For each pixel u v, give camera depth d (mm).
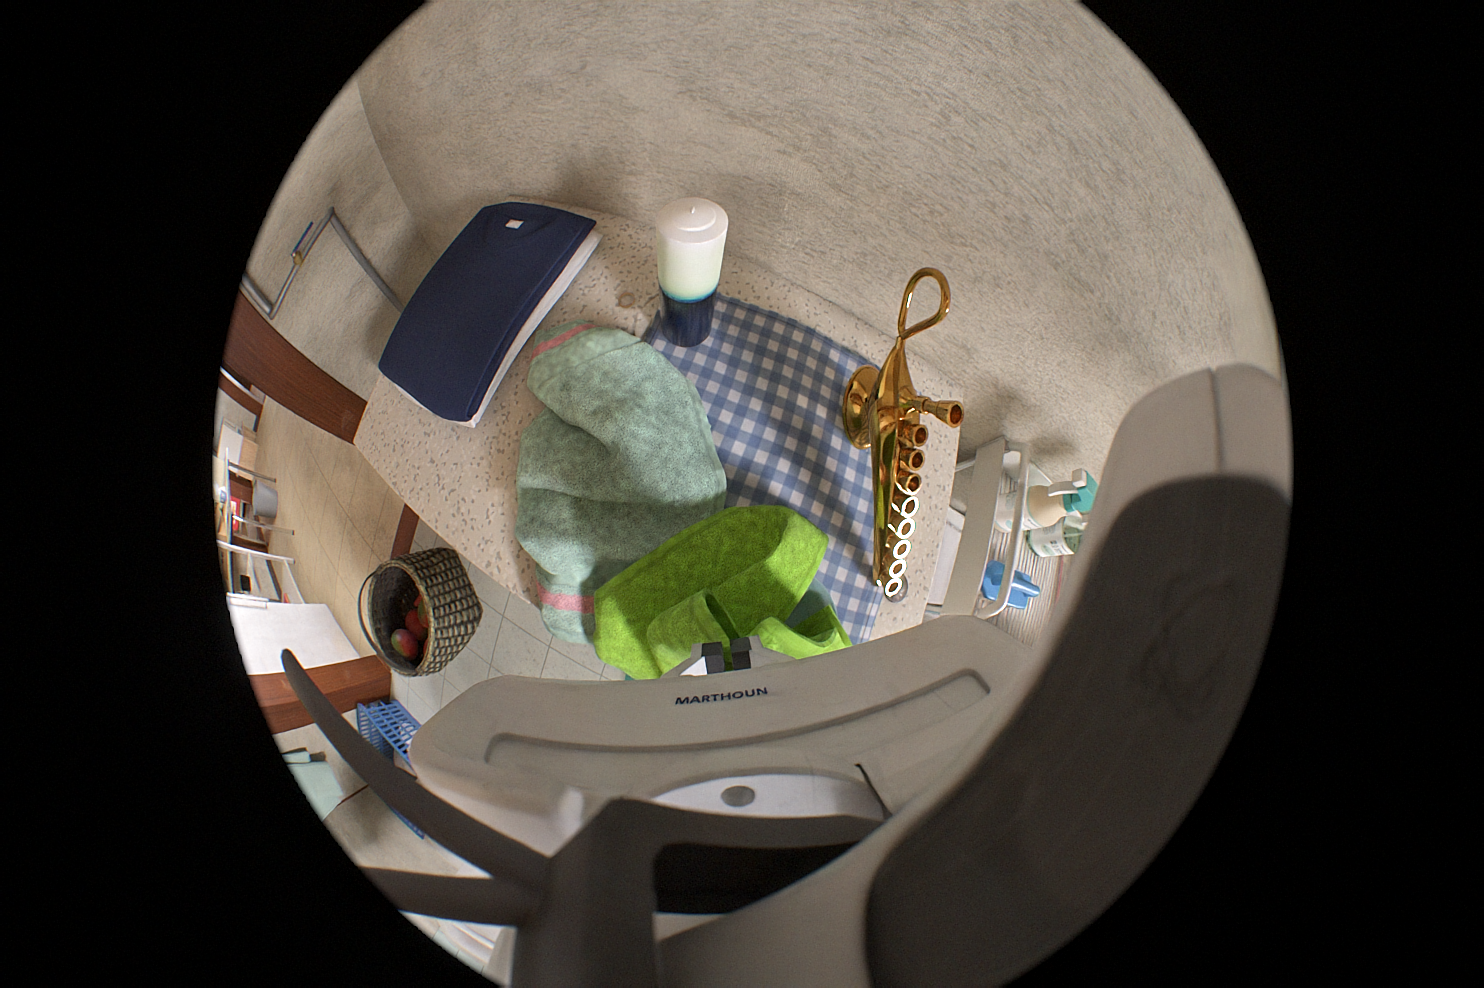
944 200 224
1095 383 276
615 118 237
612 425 271
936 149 183
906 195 239
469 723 59
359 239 264
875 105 171
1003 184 175
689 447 311
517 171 314
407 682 697
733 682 99
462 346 263
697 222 216
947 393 418
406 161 231
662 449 292
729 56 161
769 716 79
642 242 376
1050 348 288
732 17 121
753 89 190
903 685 81
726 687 96
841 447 364
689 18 123
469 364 263
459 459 279
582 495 266
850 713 75
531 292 293
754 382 361
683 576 282
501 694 81
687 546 286
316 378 277
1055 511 373
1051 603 504
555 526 256
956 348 379
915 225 264
